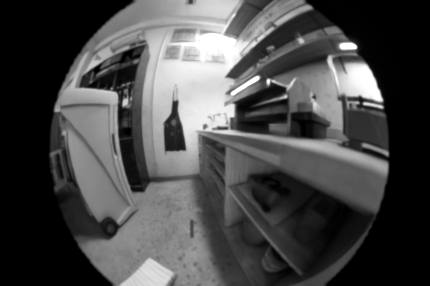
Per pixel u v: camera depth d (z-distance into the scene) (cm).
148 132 142.1
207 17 99.2
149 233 60.7
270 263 26.7
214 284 26.0
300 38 25.6
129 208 72.6
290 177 67.4
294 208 34.8
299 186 51.2
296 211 34.1
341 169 5.5
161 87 133.2
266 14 38.6
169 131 151.9
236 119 70.2
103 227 30.2
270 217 33.3
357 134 6.8
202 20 100.5
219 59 147.6
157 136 148.4
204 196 130.1
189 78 144.0
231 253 52.6
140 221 71.0
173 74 133.8
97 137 43.8
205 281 28.1
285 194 45.6
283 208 36.7
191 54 130.7
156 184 150.4
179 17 81.5
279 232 26.2
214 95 163.2
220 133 43.1
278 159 15.5
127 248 34.3
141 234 56.1
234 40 130.0
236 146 30.3
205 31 120.6
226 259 47.4
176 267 36.0
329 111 39.0
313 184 12.4
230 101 55.3
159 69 123.1
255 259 39.3
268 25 39.0
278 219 31.3
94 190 36.4
